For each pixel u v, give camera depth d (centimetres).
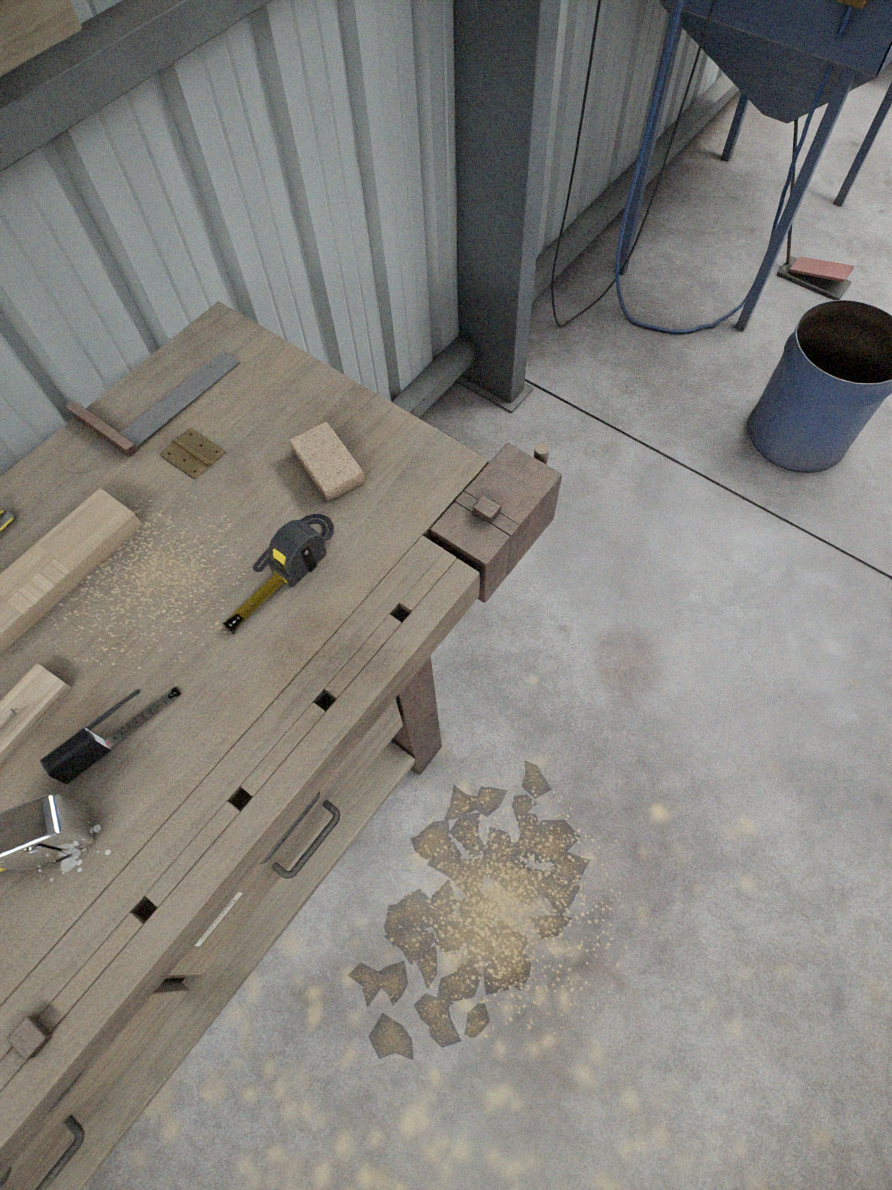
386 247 165.1
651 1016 151.0
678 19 167.6
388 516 102.5
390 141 147.6
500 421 221.7
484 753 176.2
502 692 183.0
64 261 106.0
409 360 200.7
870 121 285.0
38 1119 74.8
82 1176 125.4
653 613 192.0
